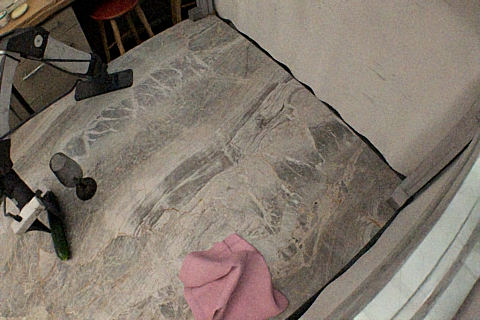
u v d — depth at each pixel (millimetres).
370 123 744
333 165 760
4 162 498
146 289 626
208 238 682
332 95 807
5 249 648
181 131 808
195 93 865
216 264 586
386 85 618
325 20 654
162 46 961
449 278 108
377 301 105
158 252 666
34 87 1296
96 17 1366
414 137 628
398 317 109
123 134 808
